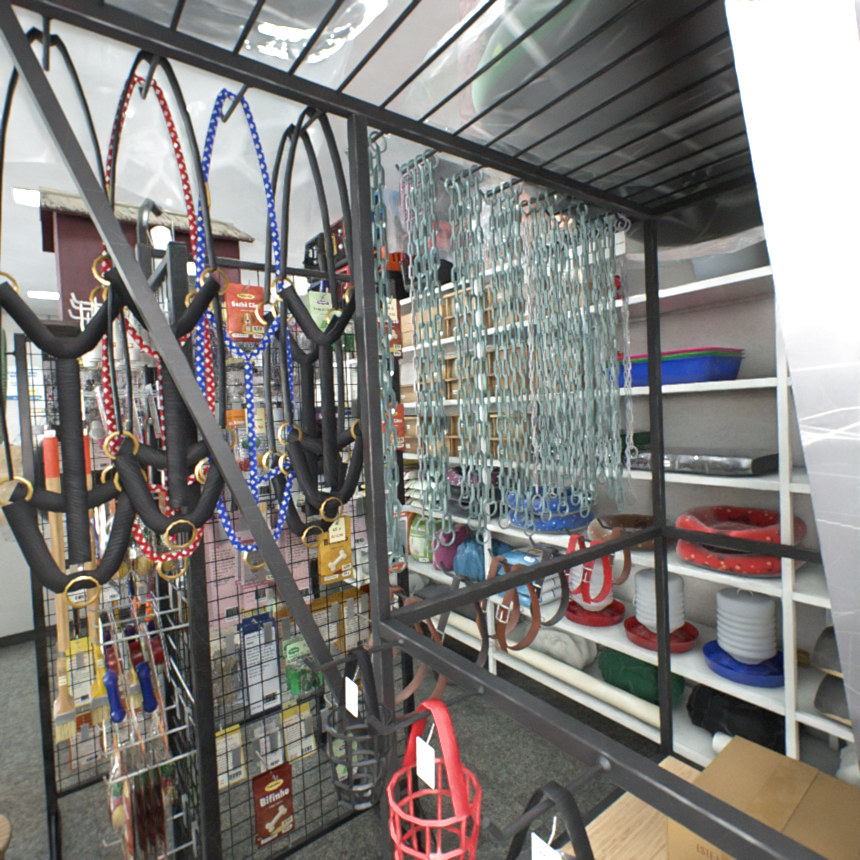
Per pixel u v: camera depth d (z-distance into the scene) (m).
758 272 1.520
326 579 1.341
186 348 0.918
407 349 3.004
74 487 0.517
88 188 0.461
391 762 0.651
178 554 0.600
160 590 1.213
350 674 0.584
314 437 0.653
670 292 1.735
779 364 1.490
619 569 2.426
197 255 0.587
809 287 0.094
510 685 0.478
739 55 0.087
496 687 0.476
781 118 0.087
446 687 2.675
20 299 0.487
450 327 2.758
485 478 2.533
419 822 0.418
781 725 1.704
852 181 0.084
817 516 0.111
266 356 0.668
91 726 1.768
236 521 1.464
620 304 1.887
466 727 2.332
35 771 2.167
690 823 0.330
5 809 1.958
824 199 0.087
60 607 1.537
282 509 0.647
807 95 0.083
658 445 1.043
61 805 1.966
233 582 1.341
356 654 0.556
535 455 0.965
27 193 3.356
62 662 1.572
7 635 3.430
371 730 0.535
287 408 0.624
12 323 6.530
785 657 1.519
